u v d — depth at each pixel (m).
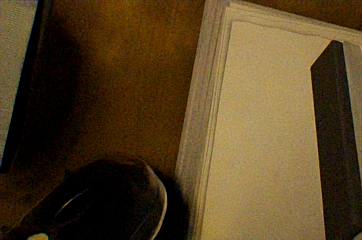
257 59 0.407
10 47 0.089
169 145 0.404
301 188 0.422
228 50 0.398
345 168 0.102
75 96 0.377
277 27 0.416
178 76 0.408
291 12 0.447
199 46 0.412
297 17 0.434
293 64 0.419
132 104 0.393
